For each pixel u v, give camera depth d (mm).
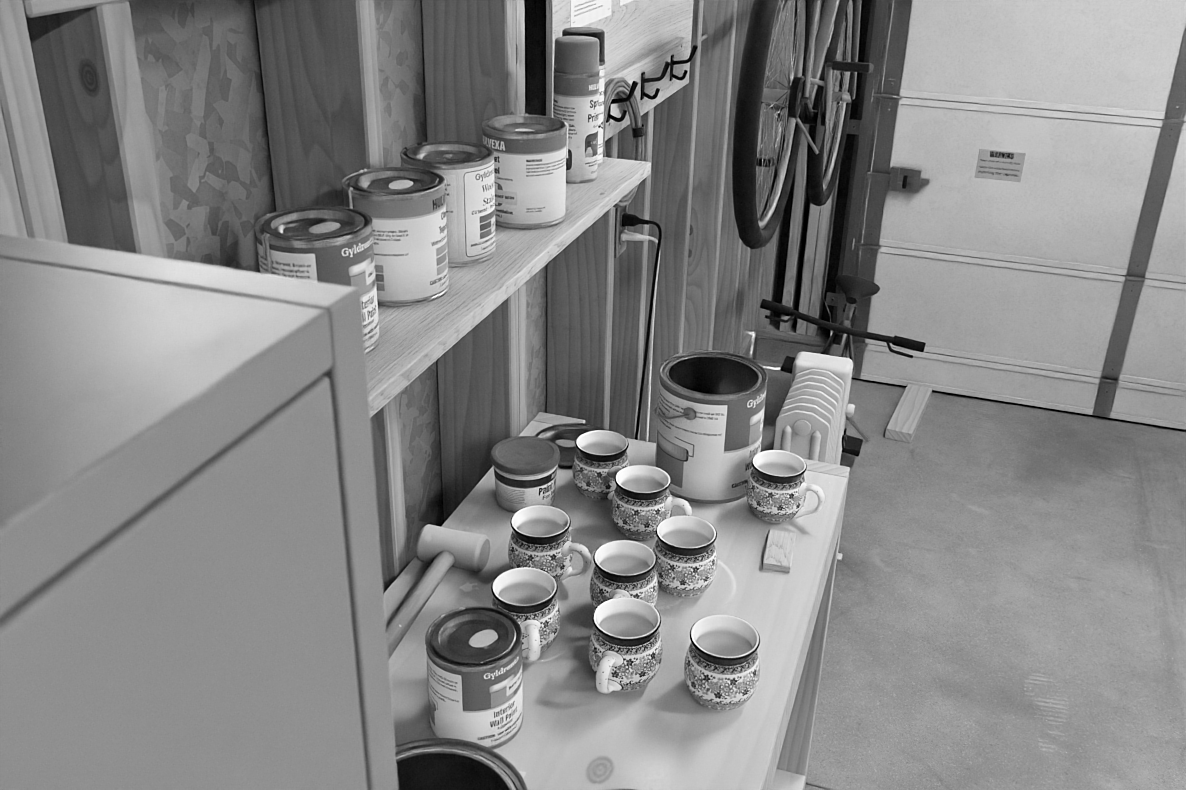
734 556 1643
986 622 2970
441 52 1706
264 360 378
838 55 3872
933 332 4119
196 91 1236
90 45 914
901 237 4013
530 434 1966
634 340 2703
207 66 1247
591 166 1659
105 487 314
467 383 1942
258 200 1378
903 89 3804
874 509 3466
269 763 425
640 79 2240
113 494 317
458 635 1284
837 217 4247
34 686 300
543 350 2469
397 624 1438
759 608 1533
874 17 3696
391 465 1530
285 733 433
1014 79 3678
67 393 347
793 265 4236
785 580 1592
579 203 1570
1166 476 3686
